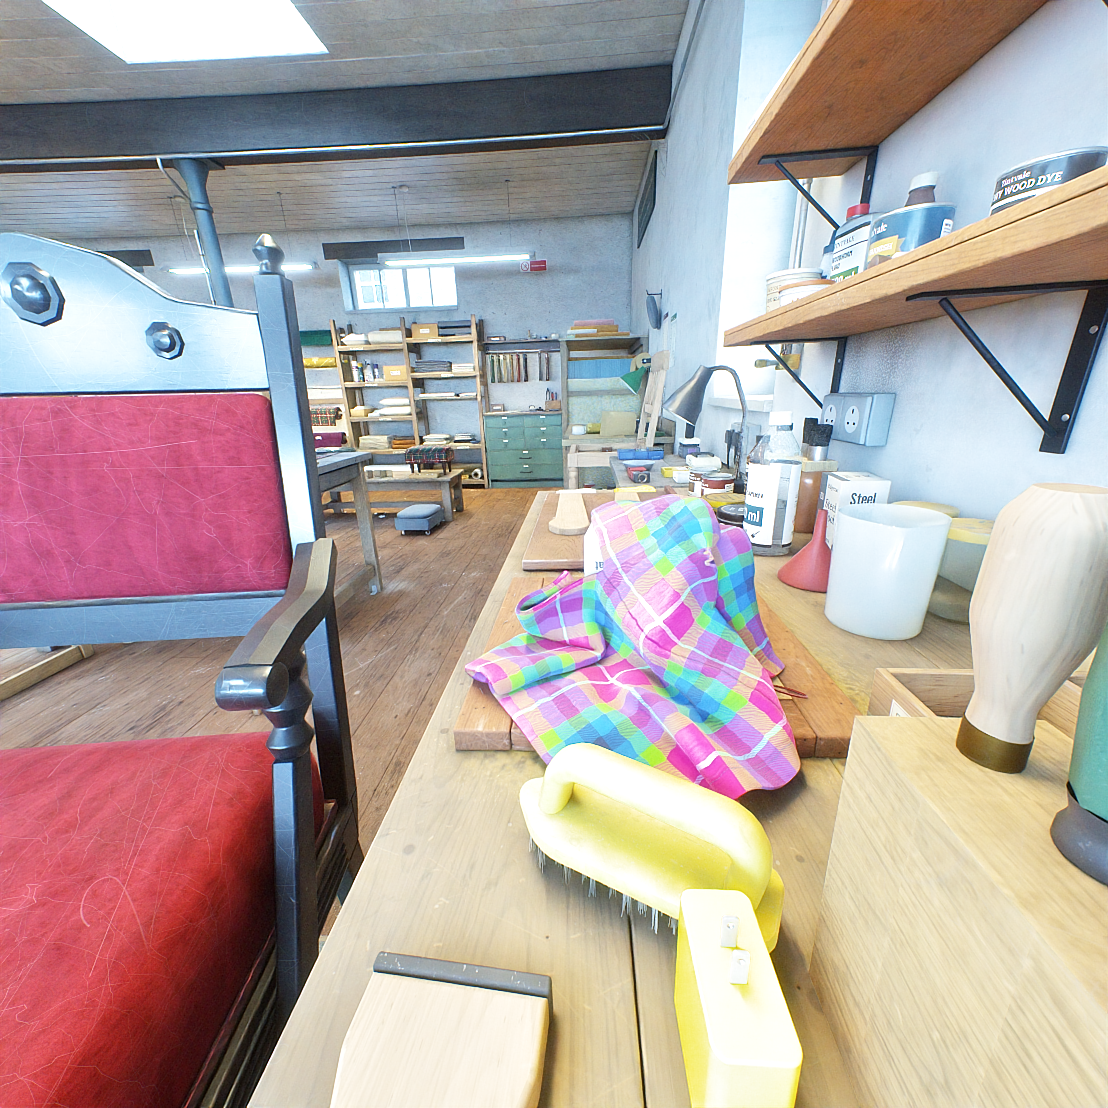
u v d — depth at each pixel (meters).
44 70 2.994
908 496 0.835
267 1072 0.228
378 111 3.193
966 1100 0.152
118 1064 0.353
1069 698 0.393
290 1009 0.507
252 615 0.652
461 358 6.095
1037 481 0.603
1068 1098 0.121
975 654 0.175
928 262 0.472
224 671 0.452
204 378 0.612
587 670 0.469
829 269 1.024
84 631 0.647
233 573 0.629
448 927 0.283
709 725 0.398
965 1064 0.152
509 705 0.432
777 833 0.334
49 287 0.573
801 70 0.702
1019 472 0.626
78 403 0.596
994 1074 0.141
